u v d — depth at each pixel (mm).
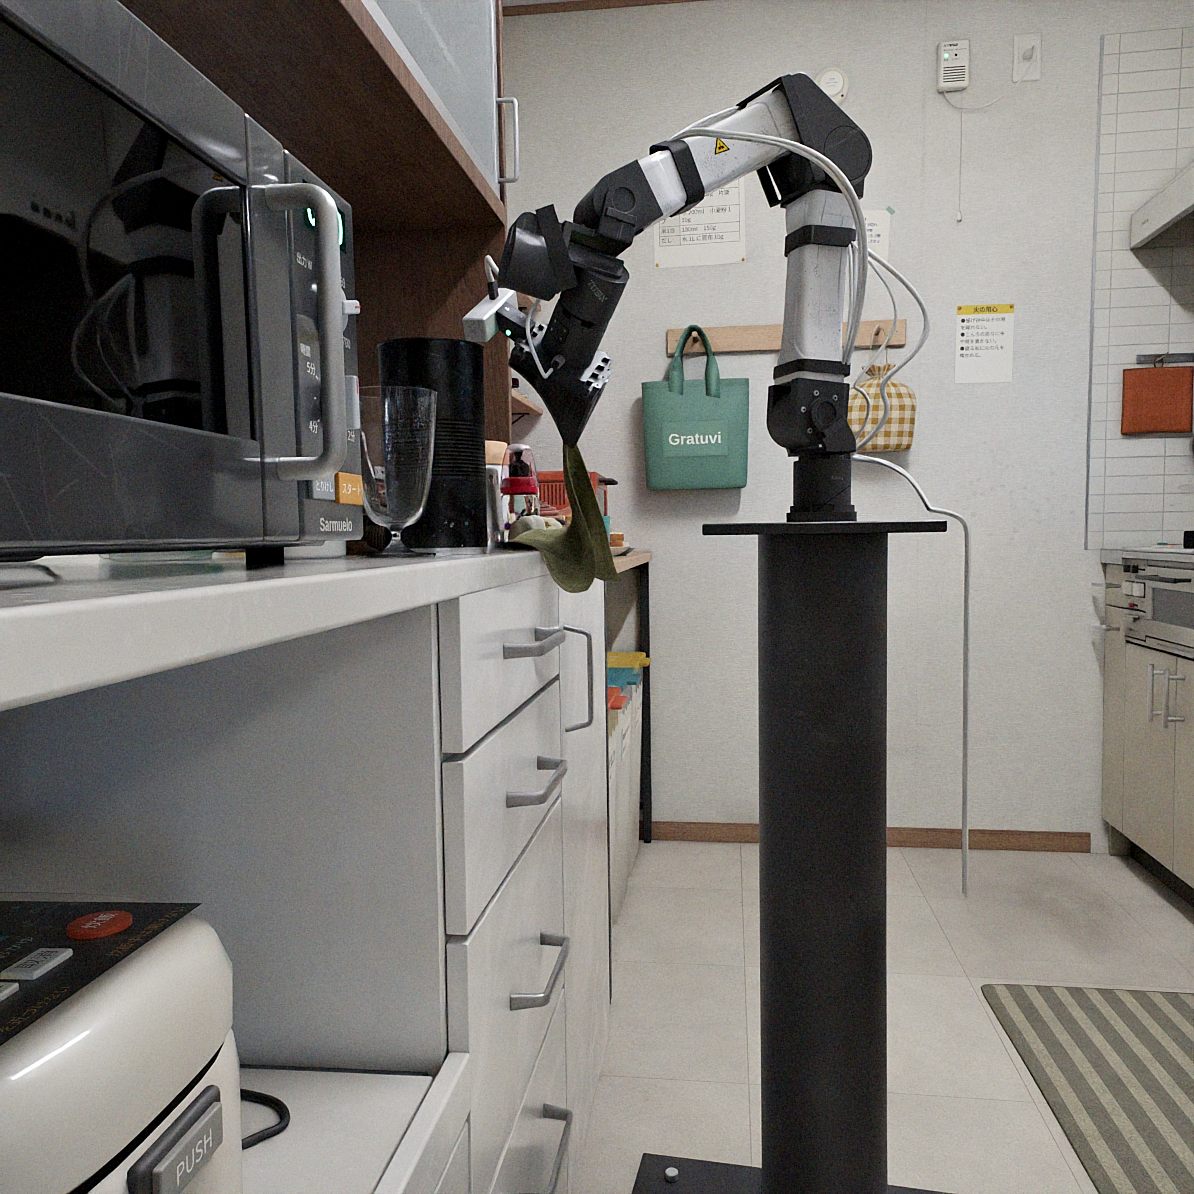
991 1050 1785
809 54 2787
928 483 2829
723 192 2839
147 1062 445
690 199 1010
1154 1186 1419
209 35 1003
